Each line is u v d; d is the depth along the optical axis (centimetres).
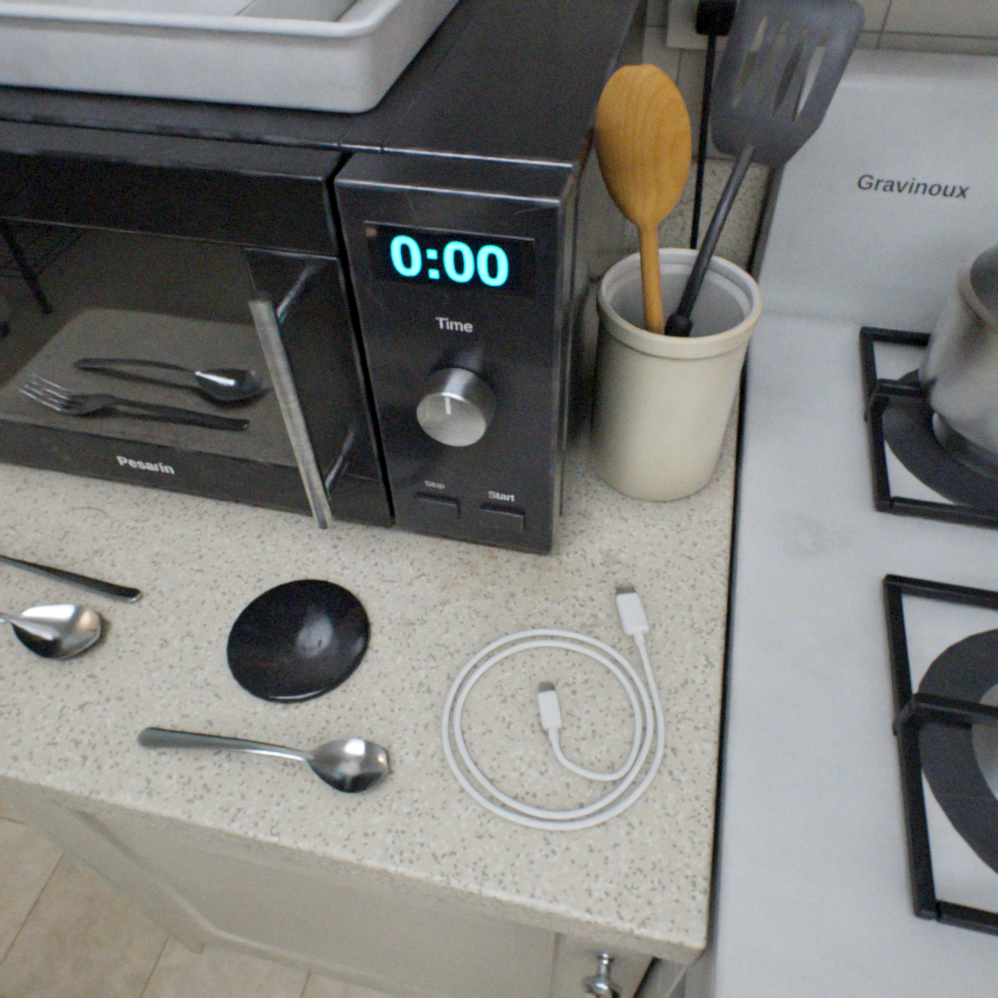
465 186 36.8
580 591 54.5
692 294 54.9
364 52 39.3
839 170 64.8
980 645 50.3
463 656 51.4
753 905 40.9
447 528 55.4
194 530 58.9
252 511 60.0
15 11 40.8
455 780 46.0
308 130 40.6
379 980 102.5
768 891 41.3
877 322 72.4
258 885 78.3
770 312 74.1
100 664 51.6
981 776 44.9
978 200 63.8
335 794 45.7
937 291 68.9
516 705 49.1
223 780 46.4
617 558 56.3
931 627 51.5
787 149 52.1
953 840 42.7
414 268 40.1
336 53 39.1
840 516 57.7
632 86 38.1
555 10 51.4
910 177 63.9
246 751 46.2
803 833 43.2
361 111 41.6
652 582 54.9
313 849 43.8
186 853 75.4
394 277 40.8
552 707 48.2
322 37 38.6
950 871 41.7
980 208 64.1
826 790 44.7
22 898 127.3
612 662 50.9
